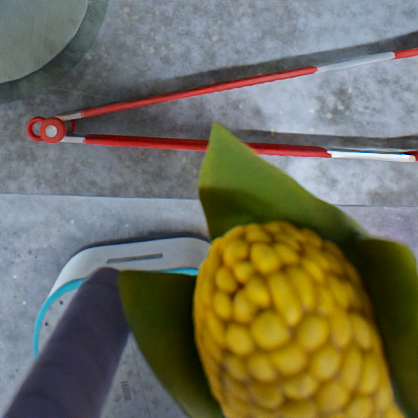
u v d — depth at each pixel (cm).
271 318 6.4
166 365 7.9
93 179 24.3
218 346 6.9
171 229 105.0
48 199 110.9
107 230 107.4
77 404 6.7
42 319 82.1
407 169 21.8
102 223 107.9
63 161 24.7
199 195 9.3
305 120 22.9
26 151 25.1
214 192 9.2
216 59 24.2
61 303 81.9
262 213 8.9
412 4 23.0
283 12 24.0
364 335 6.4
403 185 21.8
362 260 7.6
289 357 6.1
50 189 24.6
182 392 7.8
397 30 22.9
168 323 8.5
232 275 7.2
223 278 7.2
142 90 24.6
